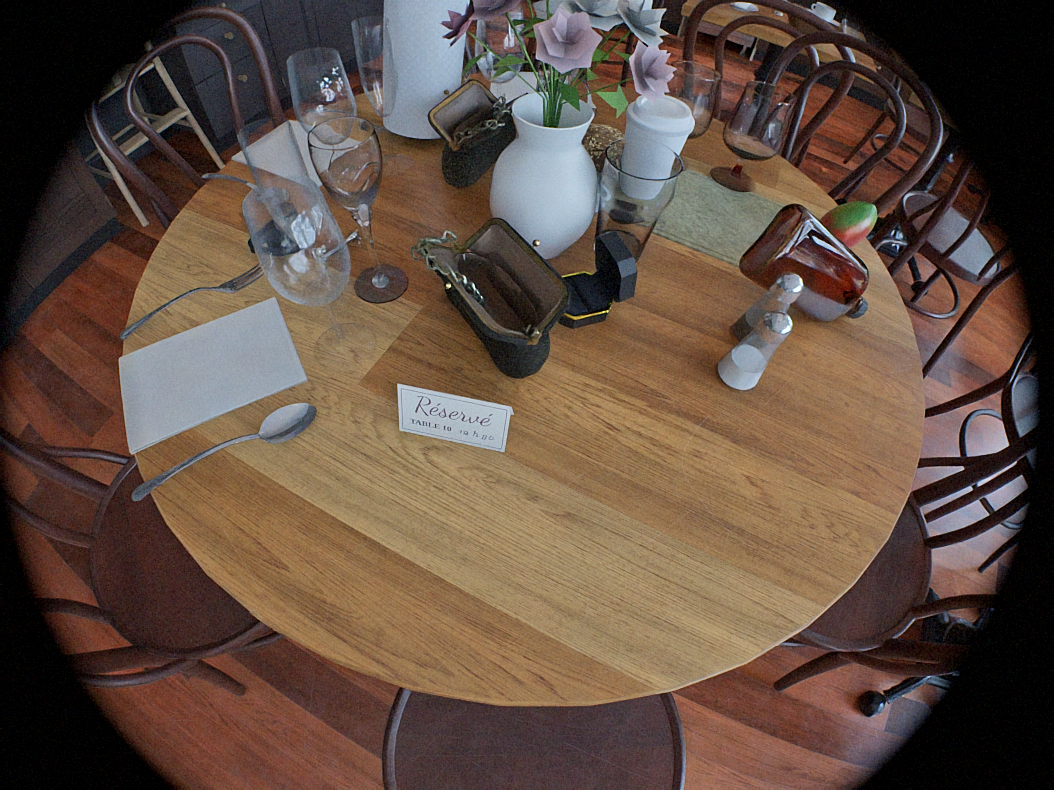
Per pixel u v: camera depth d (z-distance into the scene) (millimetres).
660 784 537
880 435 484
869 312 584
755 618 381
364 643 359
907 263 1708
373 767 874
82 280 1537
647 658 363
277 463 435
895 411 502
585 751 558
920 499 742
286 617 365
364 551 397
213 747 859
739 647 369
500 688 348
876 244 1446
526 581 391
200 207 630
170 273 559
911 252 1211
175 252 580
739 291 586
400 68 620
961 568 1130
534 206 499
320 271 568
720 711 956
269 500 416
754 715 951
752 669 1004
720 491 442
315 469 434
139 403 455
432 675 350
